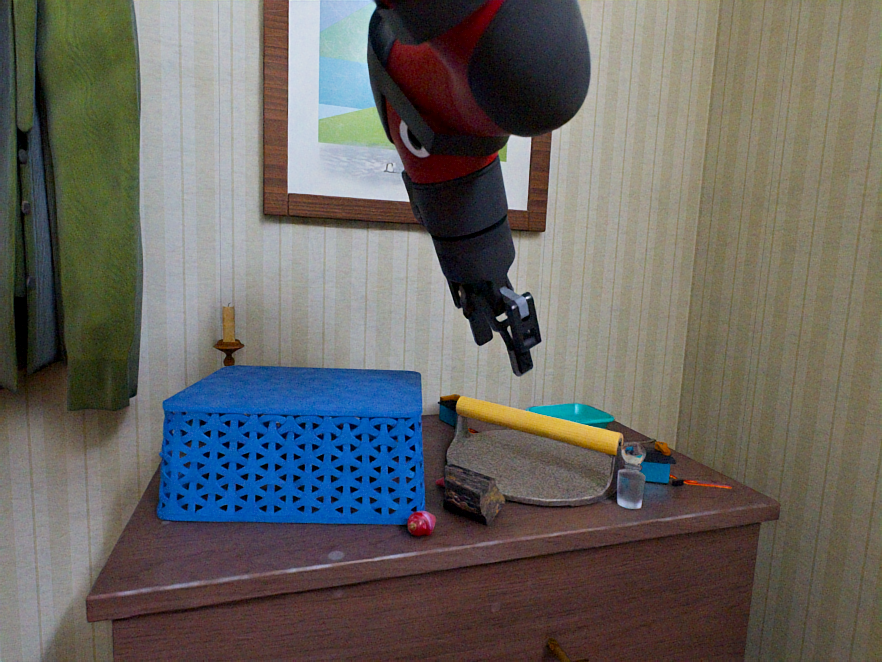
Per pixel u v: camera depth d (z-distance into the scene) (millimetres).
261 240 770
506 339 513
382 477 509
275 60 725
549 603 533
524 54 271
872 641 709
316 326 810
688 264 1010
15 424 704
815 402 784
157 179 719
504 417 671
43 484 724
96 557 756
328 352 821
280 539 479
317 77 753
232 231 756
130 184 575
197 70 717
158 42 699
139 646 416
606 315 969
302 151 760
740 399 910
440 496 579
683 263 1007
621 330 983
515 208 873
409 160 429
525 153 866
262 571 430
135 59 556
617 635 566
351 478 508
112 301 587
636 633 574
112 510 755
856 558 728
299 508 539
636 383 1009
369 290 828
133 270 598
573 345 955
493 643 518
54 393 714
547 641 538
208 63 720
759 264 876
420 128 375
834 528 757
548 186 877
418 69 352
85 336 577
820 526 776
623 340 987
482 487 512
